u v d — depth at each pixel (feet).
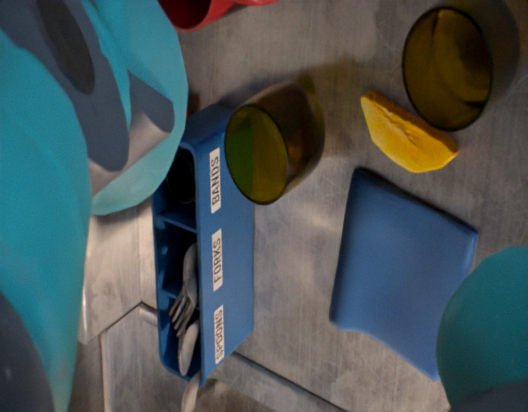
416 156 2.459
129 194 0.368
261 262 3.009
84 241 0.219
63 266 0.191
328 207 2.764
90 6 0.305
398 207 2.568
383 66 2.500
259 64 2.772
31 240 0.180
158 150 0.364
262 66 2.767
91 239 3.124
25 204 0.184
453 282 2.529
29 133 0.202
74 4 0.282
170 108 0.356
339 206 2.736
